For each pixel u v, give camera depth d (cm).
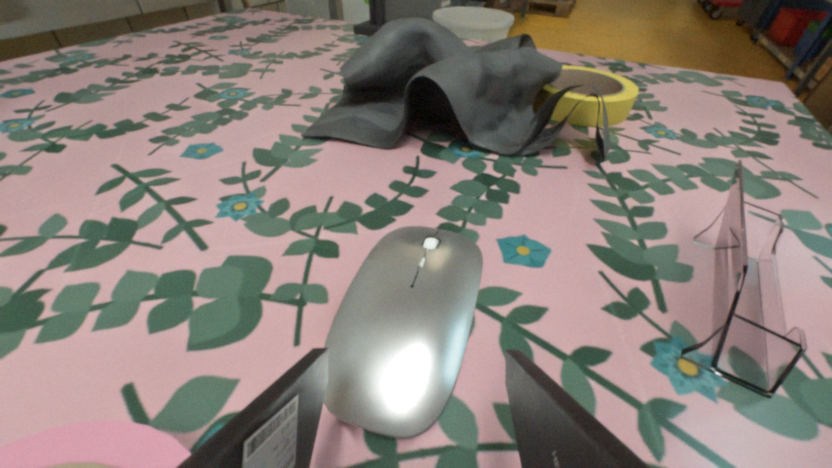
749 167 28.9
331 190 25.1
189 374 14.9
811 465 13.0
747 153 30.7
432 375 13.2
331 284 18.7
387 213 23.3
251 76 41.9
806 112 37.8
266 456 6.1
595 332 17.0
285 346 16.0
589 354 16.1
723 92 41.7
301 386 8.0
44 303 17.4
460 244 18.7
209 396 14.3
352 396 13.1
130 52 47.6
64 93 36.8
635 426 13.8
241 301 17.8
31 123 31.6
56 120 32.1
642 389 14.9
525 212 23.8
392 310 14.6
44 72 41.2
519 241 21.6
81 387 14.4
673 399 14.7
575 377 15.3
